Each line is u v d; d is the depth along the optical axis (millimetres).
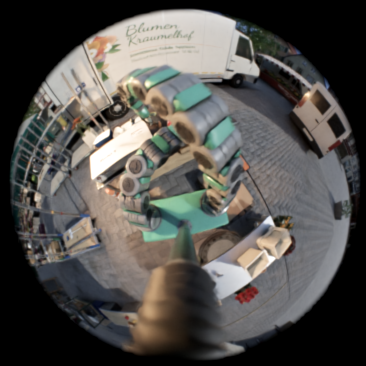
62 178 1396
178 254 125
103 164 662
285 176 1612
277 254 612
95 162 670
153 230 587
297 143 1940
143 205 393
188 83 130
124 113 1955
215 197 366
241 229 1377
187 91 131
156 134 358
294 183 1571
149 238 574
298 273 908
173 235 582
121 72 949
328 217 1198
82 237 1098
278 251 635
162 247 1324
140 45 528
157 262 1252
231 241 1334
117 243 1305
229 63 1455
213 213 497
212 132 164
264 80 3701
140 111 407
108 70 735
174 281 58
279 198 1492
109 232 1347
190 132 165
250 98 2394
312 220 1293
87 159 1729
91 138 1422
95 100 1065
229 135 192
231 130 181
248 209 1316
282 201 1474
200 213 617
